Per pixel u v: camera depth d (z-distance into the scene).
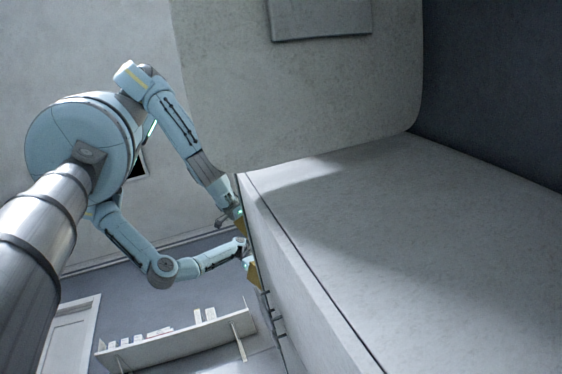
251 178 0.652
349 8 0.510
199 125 0.512
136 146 0.841
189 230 2.637
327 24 0.508
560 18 0.352
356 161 0.673
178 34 0.435
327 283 0.349
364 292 0.328
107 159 0.680
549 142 0.445
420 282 0.327
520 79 0.465
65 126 0.606
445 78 0.645
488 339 0.240
